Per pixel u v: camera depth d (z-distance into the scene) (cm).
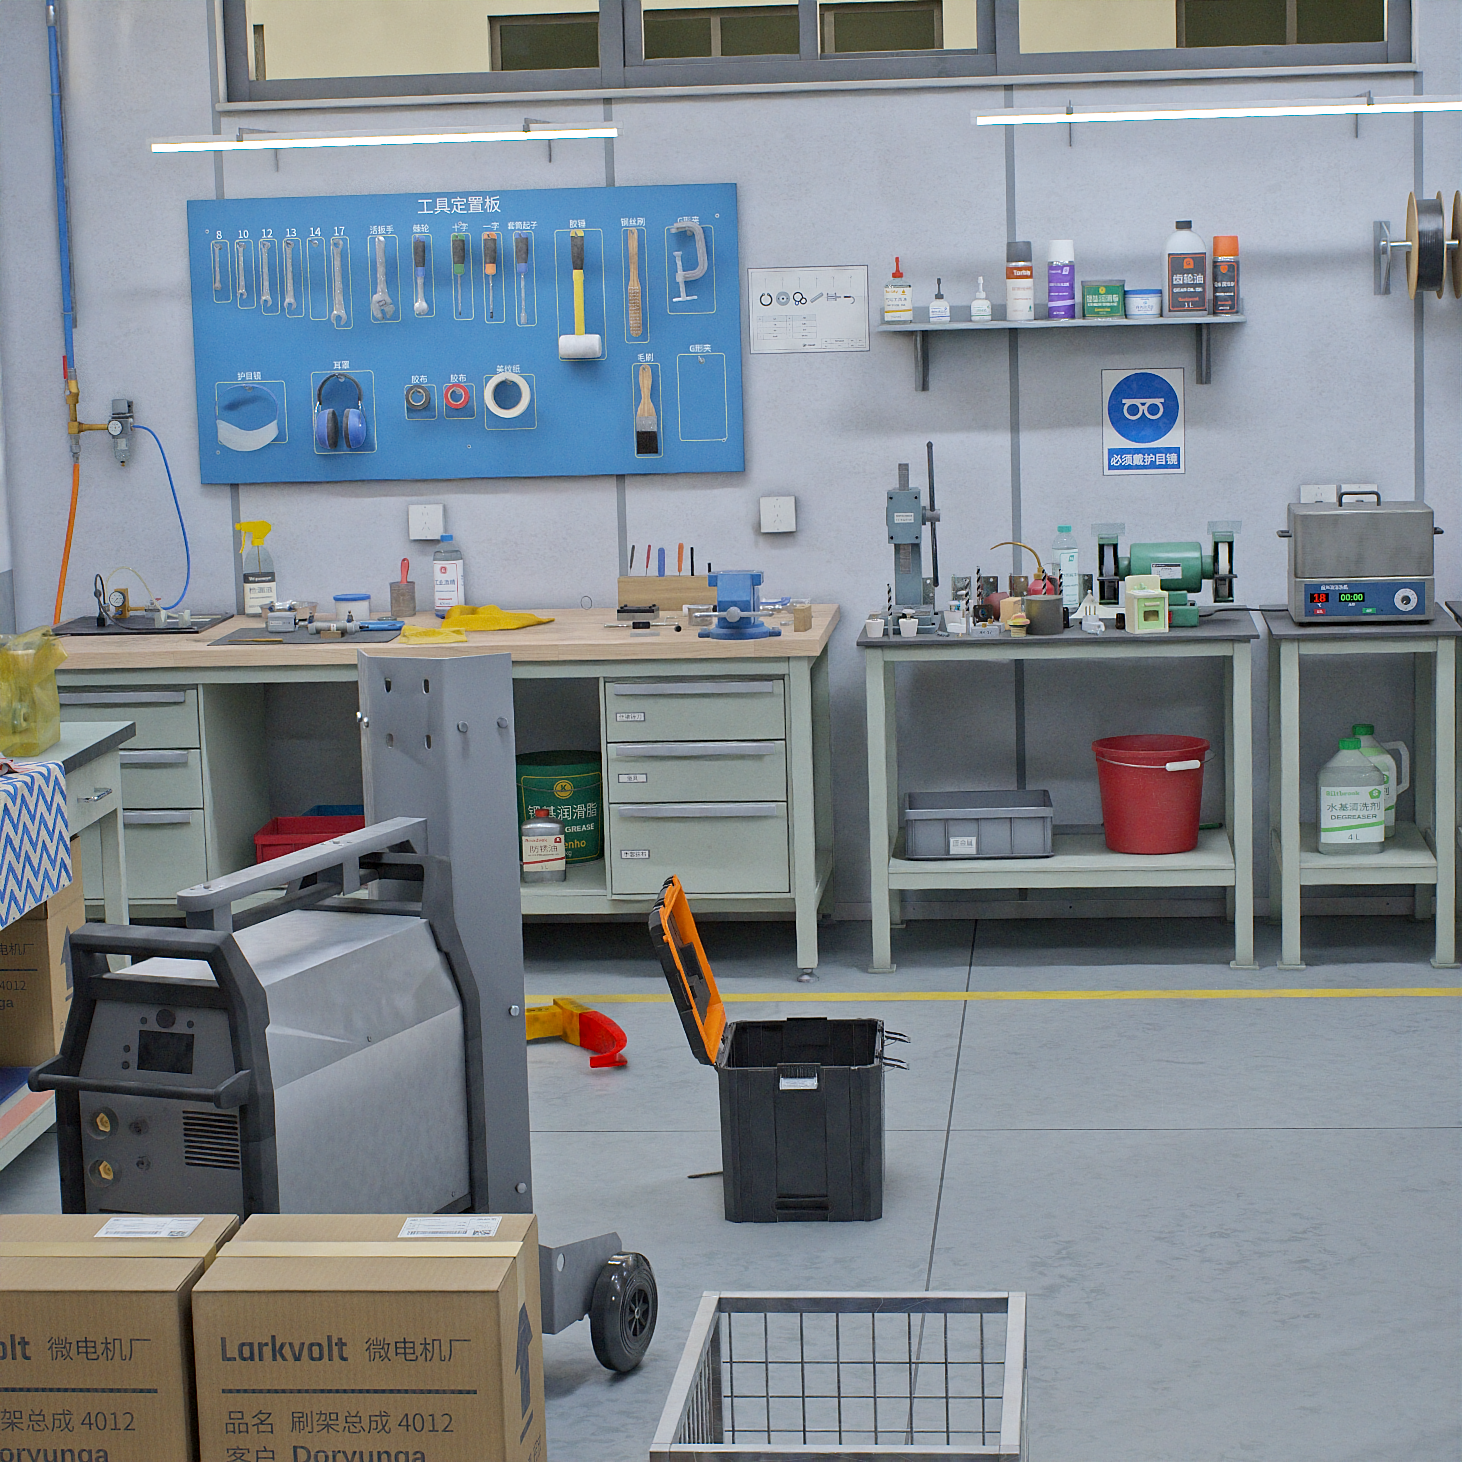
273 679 806.8
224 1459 337.3
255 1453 336.9
